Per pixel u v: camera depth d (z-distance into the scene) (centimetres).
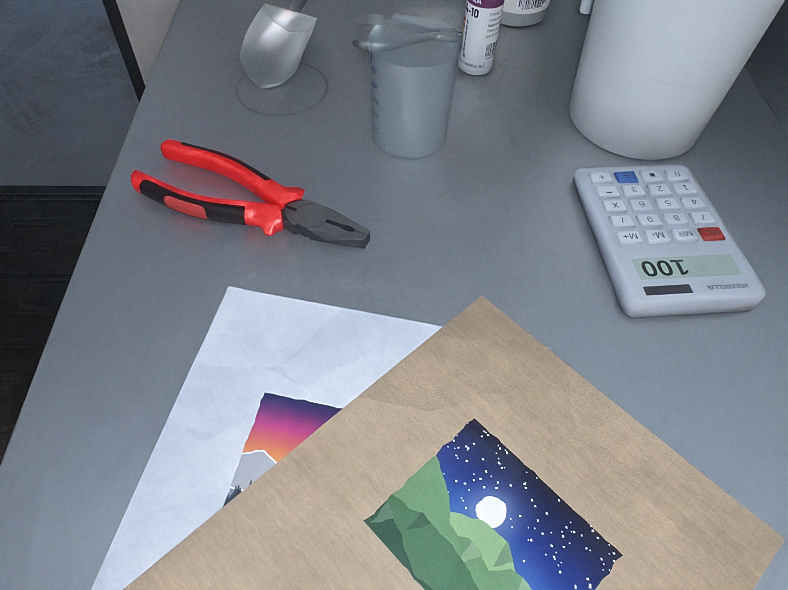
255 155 51.0
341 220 44.8
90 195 167.1
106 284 42.5
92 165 174.4
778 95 55.5
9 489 33.7
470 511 33.4
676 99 46.0
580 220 47.3
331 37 62.2
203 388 37.6
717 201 49.0
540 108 55.8
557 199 48.6
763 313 42.3
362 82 57.6
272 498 33.5
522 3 61.8
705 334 41.1
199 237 45.3
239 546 31.9
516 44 62.2
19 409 128.3
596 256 45.1
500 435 36.1
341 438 35.7
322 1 66.5
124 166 49.8
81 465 34.7
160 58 59.3
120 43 129.9
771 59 56.5
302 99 55.8
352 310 41.5
